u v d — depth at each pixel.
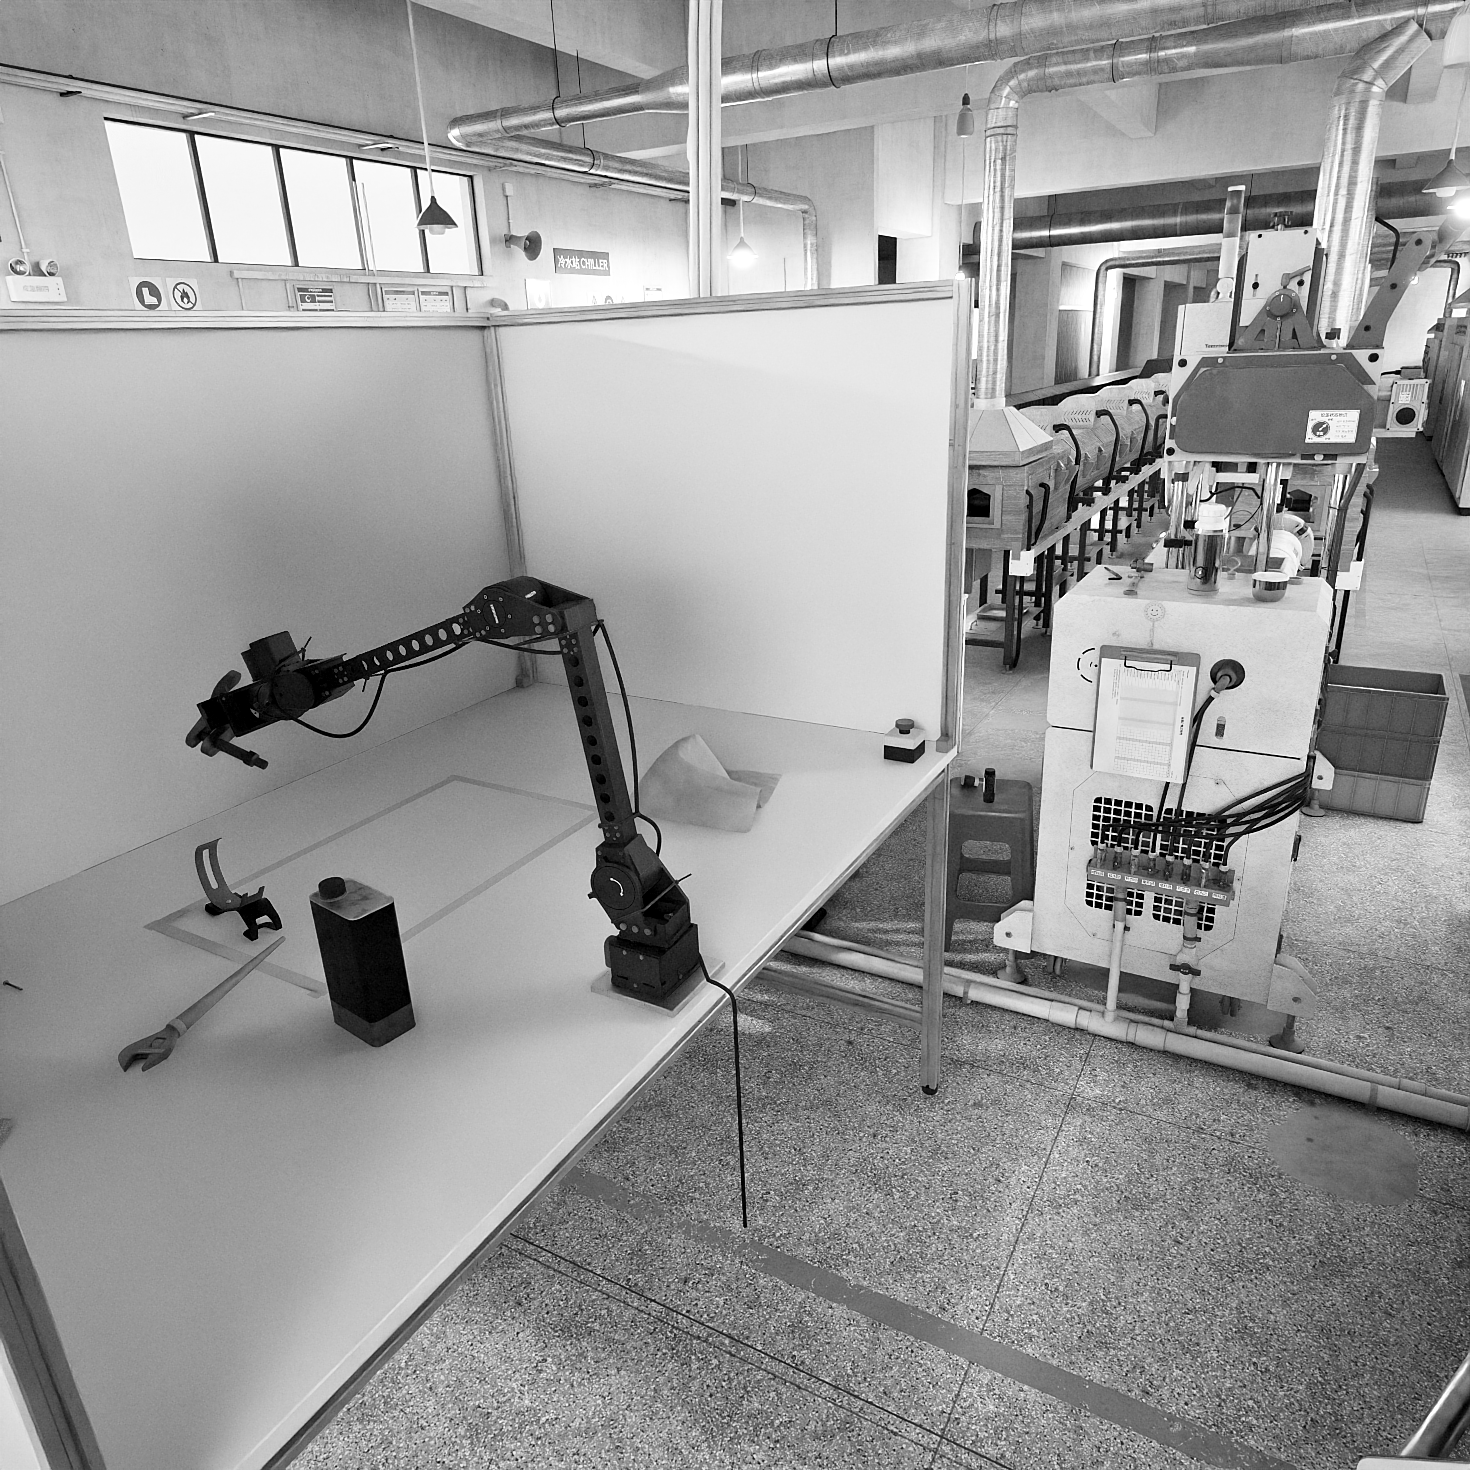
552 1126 1.211
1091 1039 2.759
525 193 8.550
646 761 2.273
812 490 2.268
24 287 5.417
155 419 1.882
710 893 1.712
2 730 1.735
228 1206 1.116
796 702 2.464
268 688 1.584
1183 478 2.803
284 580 2.159
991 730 4.947
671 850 1.865
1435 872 3.513
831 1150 2.419
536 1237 2.216
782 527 2.334
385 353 2.298
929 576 2.198
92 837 1.890
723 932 1.596
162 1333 0.972
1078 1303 2.012
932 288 1.985
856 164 10.363
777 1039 2.814
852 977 3.073
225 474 2.013
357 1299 0.998
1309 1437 1.752
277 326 2.031
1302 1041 2.717
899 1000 2.957
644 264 10.069
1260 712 2.453
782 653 2.440
